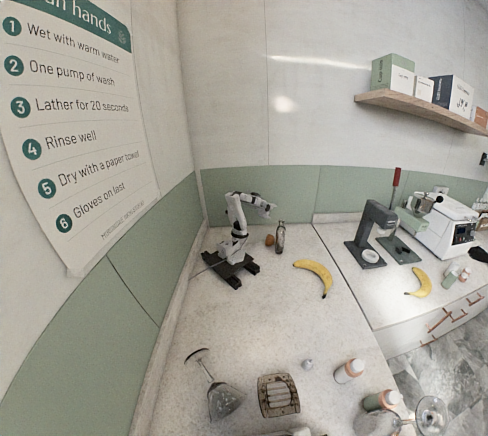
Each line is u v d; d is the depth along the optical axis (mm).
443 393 511
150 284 359
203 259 644
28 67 72
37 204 122
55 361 108
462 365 590
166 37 370
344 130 658
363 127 645
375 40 431
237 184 792
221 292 545
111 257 246
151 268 372
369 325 400
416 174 745
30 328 95
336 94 579
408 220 563
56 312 133
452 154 662
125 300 267
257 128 664
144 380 259
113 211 257
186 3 376
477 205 690
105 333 202
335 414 227
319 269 570
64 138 149
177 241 537
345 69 519
